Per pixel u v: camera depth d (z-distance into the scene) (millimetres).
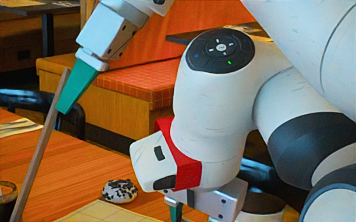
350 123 640
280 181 1621
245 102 678
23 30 5251
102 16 713
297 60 503
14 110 2343
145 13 748
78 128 2047
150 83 3675
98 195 1465
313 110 654
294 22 489
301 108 660
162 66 4086
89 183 1529
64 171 1597
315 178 653
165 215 1375
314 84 500
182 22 4261
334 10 467
